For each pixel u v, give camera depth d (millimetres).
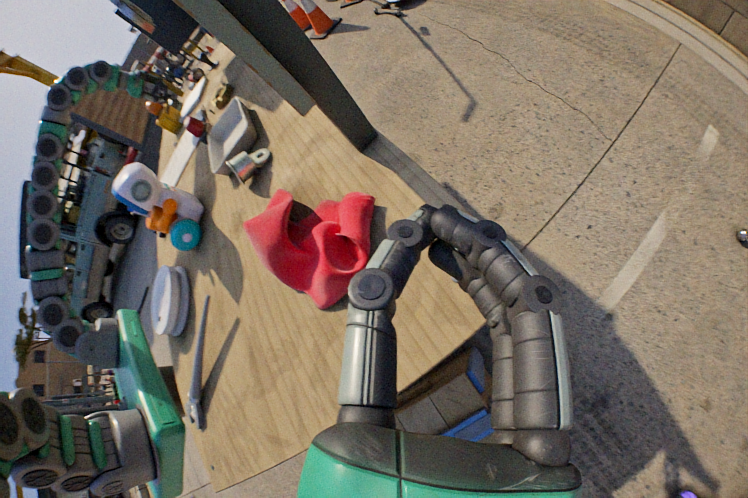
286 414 240
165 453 308
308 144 305
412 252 111
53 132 282
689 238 528
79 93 319
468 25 1156
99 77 351
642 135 664
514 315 84
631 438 507
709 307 445
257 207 328
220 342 316
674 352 498
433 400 519
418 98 1200
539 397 56
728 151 427
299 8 1827
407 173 231
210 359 324
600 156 754
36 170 259
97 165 2549
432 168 1087
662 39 594
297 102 151
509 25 1034
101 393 3304
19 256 1847
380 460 51
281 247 226
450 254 122
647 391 523
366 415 68
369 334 84
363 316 89
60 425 167
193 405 310
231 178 387
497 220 918
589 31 810
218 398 301
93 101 1013
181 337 384
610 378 609
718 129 453
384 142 251
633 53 687
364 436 57
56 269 337
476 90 1059
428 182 220
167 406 370
